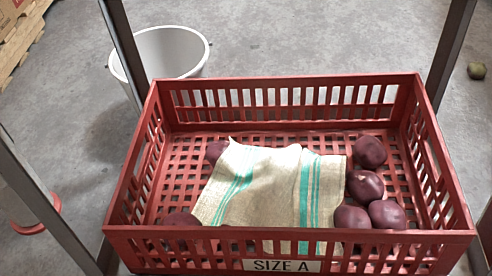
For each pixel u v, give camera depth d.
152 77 1.284
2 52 1.444
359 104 0.946
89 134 1.264
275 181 0.847
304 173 0.864
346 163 0.868
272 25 1.603
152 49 1.232
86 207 1.075
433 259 0.678
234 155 0.926
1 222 1.064
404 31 1.500
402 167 0.915
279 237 0.652
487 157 1.080
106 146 1.223
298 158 0.917
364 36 1.500
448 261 0.676
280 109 0.973
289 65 1.421
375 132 0.988
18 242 1.018
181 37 1.207
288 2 1.711
